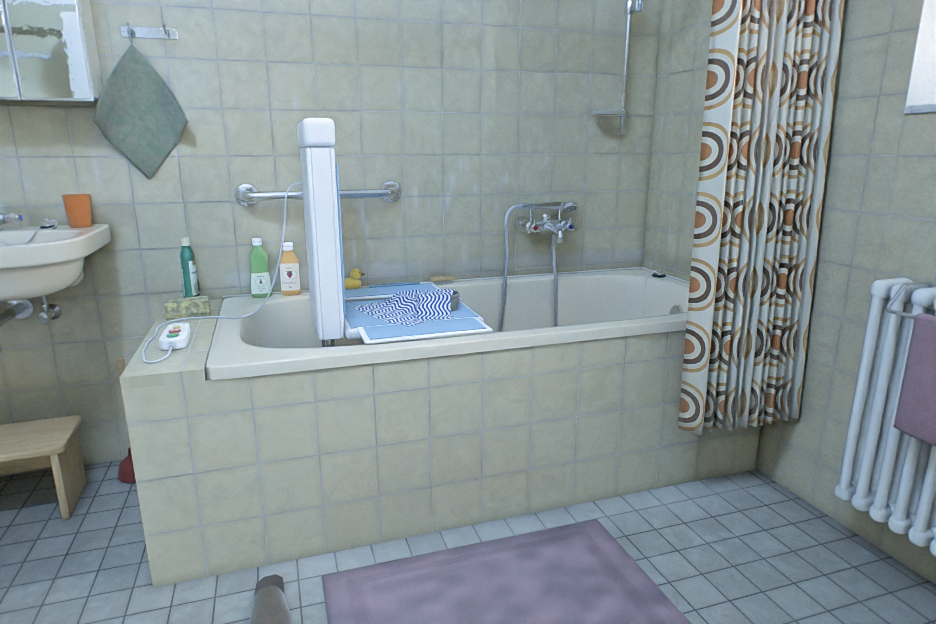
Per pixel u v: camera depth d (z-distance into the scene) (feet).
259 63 6.459
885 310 4.845
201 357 4.918
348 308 6.340
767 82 5.176
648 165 8.203
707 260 5.417
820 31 5.273
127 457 6.609
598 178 8.021
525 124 7.530
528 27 7.243
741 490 6.368
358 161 7.023
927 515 4.553
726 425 5.851
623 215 8.276
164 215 6.541
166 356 4.886
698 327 5.581
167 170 6.443
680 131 7.556
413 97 7.035
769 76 5.153
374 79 6.855
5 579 5.077
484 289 7.634
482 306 7.668
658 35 7.780
